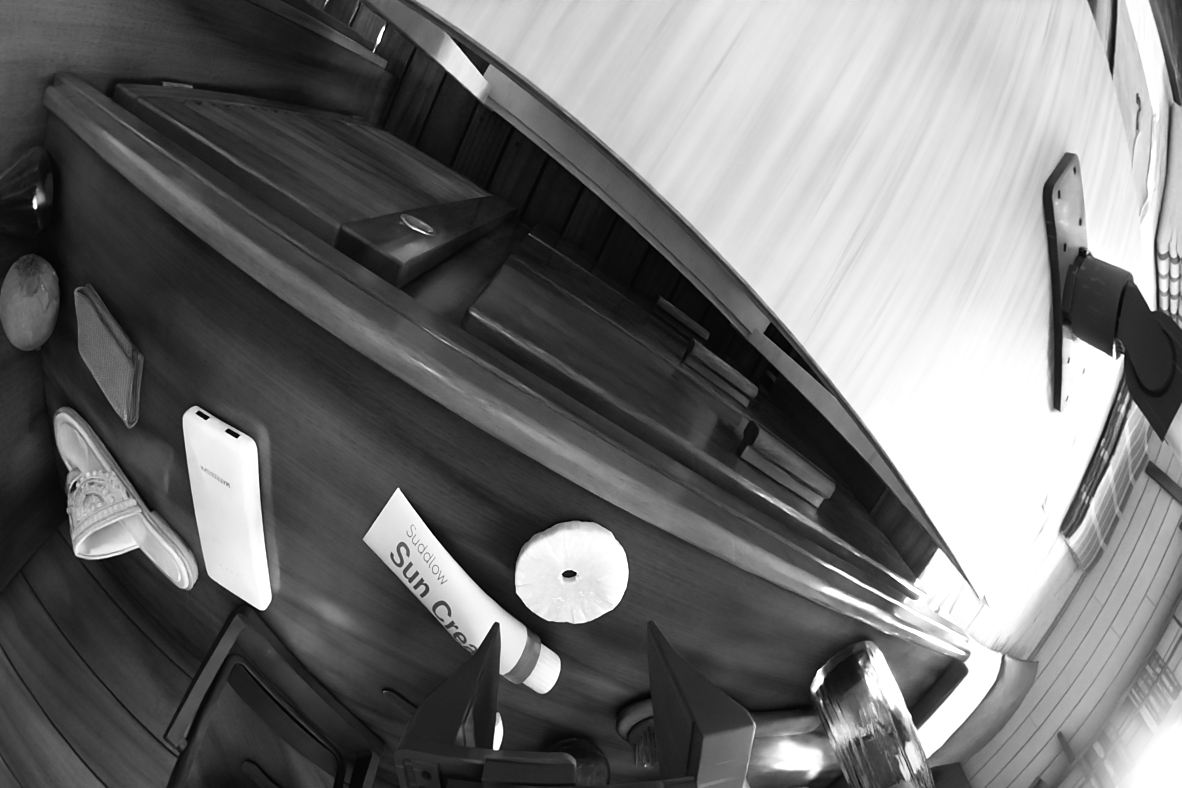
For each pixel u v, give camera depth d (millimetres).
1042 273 195
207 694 220
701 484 262
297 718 300
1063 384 217
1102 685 461
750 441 364
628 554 264
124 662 242
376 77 793
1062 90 147
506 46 160
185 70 300
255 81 441
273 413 226
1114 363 439
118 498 220
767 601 287
